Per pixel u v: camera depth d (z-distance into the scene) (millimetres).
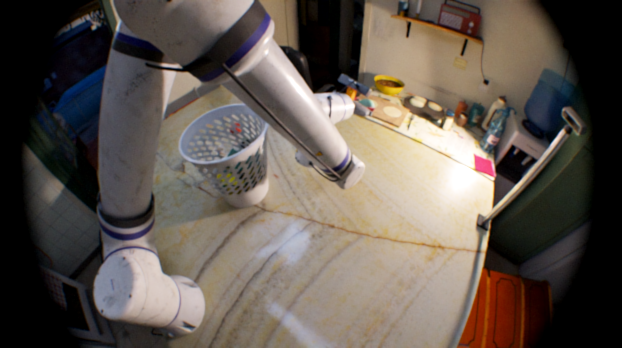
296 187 806
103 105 233
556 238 785
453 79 1206
